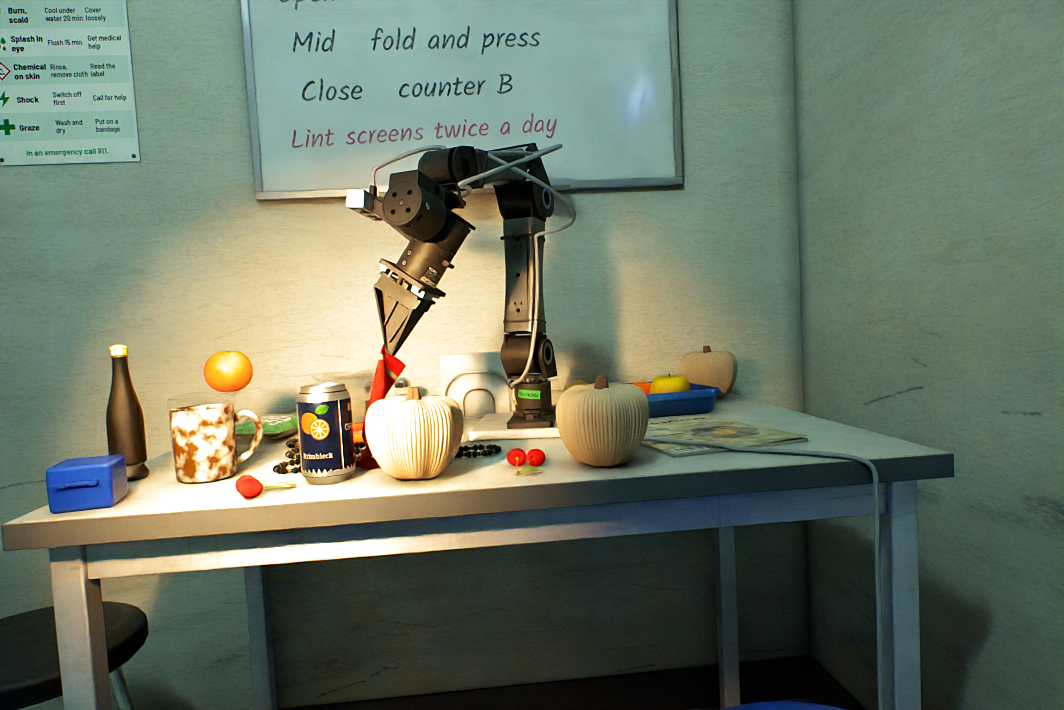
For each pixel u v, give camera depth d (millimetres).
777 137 1565
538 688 1583
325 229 1485
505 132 1496
